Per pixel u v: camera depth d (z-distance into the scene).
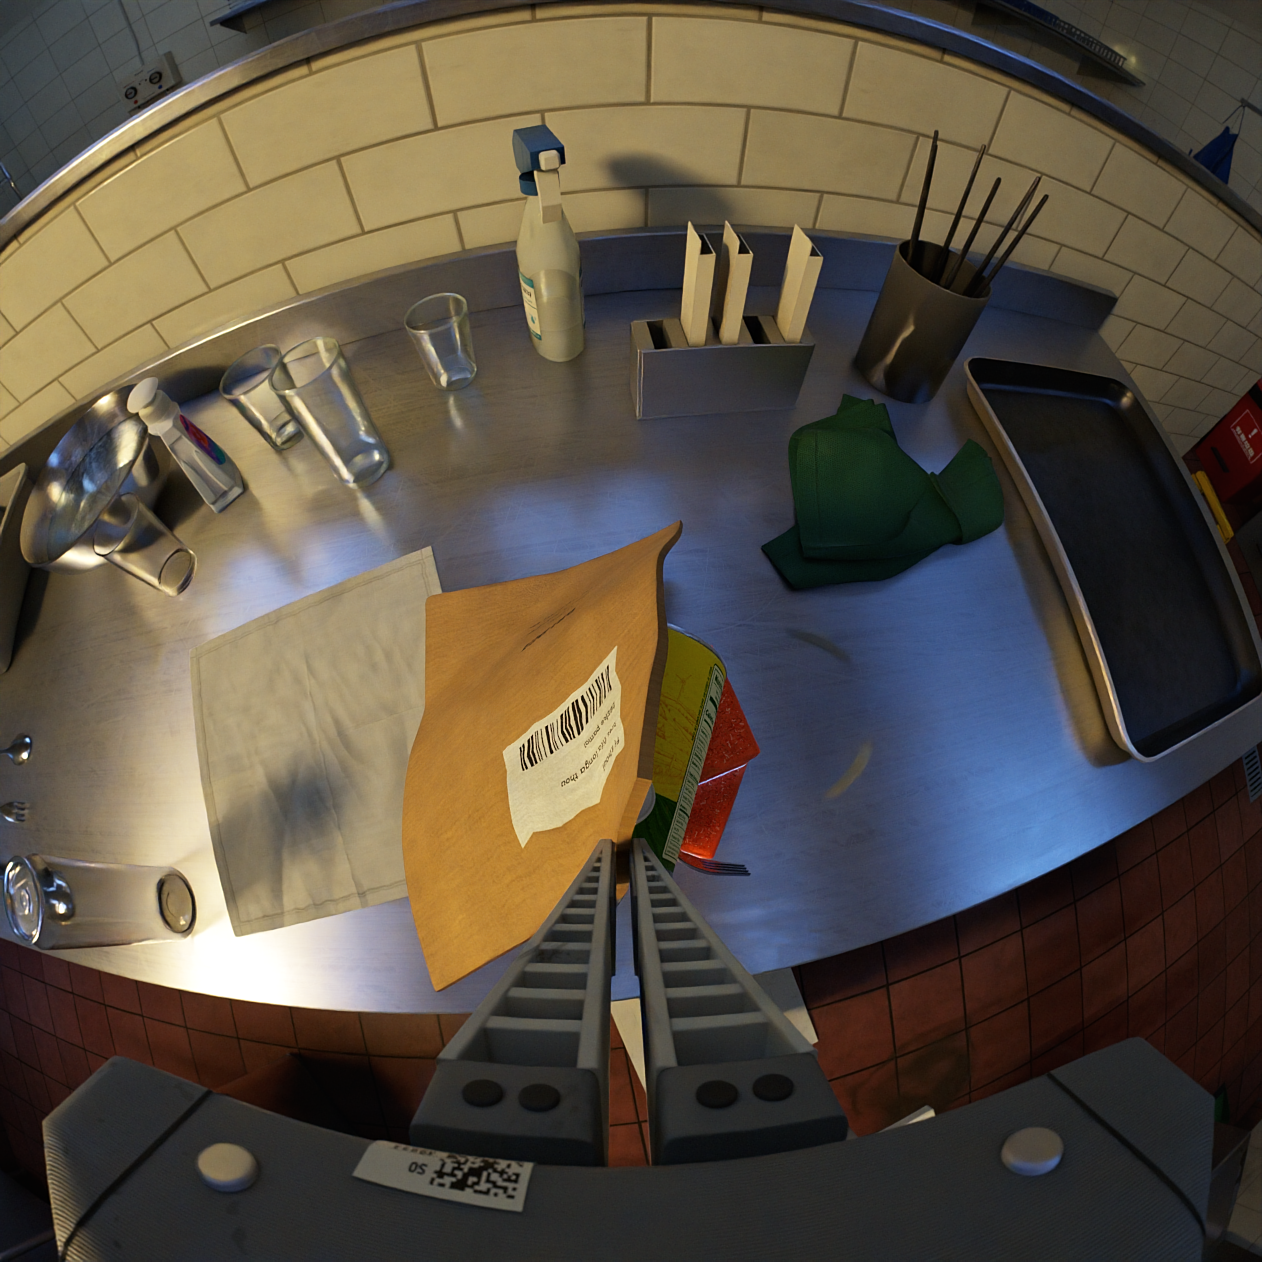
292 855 0.358
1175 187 0.324
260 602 0.432
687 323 0.409
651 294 0.566
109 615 0.429
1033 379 0.522
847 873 0.359
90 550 0.370
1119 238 0.447
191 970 0.317
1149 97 1.042
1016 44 1.343
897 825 0.370
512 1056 0.059
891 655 0.416
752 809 0.377
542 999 0.069
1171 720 0.388
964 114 0.340
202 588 0.438
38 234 0.233
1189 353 0.639
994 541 0.455
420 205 0.427
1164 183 0.327
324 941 0.337
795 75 0.328
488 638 0.395
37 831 0.342
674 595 0.433
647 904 0.109
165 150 0.249
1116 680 0.404
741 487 0.468
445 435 0.491
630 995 0.331
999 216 0.467
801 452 0.477
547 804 0.211
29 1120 0.634
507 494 0.466
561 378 0.515
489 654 0.376
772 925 0.348
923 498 0.457
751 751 0.302
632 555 0.377
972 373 0.515
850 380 0.521
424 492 0.468
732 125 0.388
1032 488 0.438
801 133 0.394
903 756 0.388
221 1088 0.674
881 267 0.547
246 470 0.486
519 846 0.212
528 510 0.460
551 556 0.444
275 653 0.414
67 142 0.980
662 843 0.219
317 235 0.420
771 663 0.414
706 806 0.335
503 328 0.546
